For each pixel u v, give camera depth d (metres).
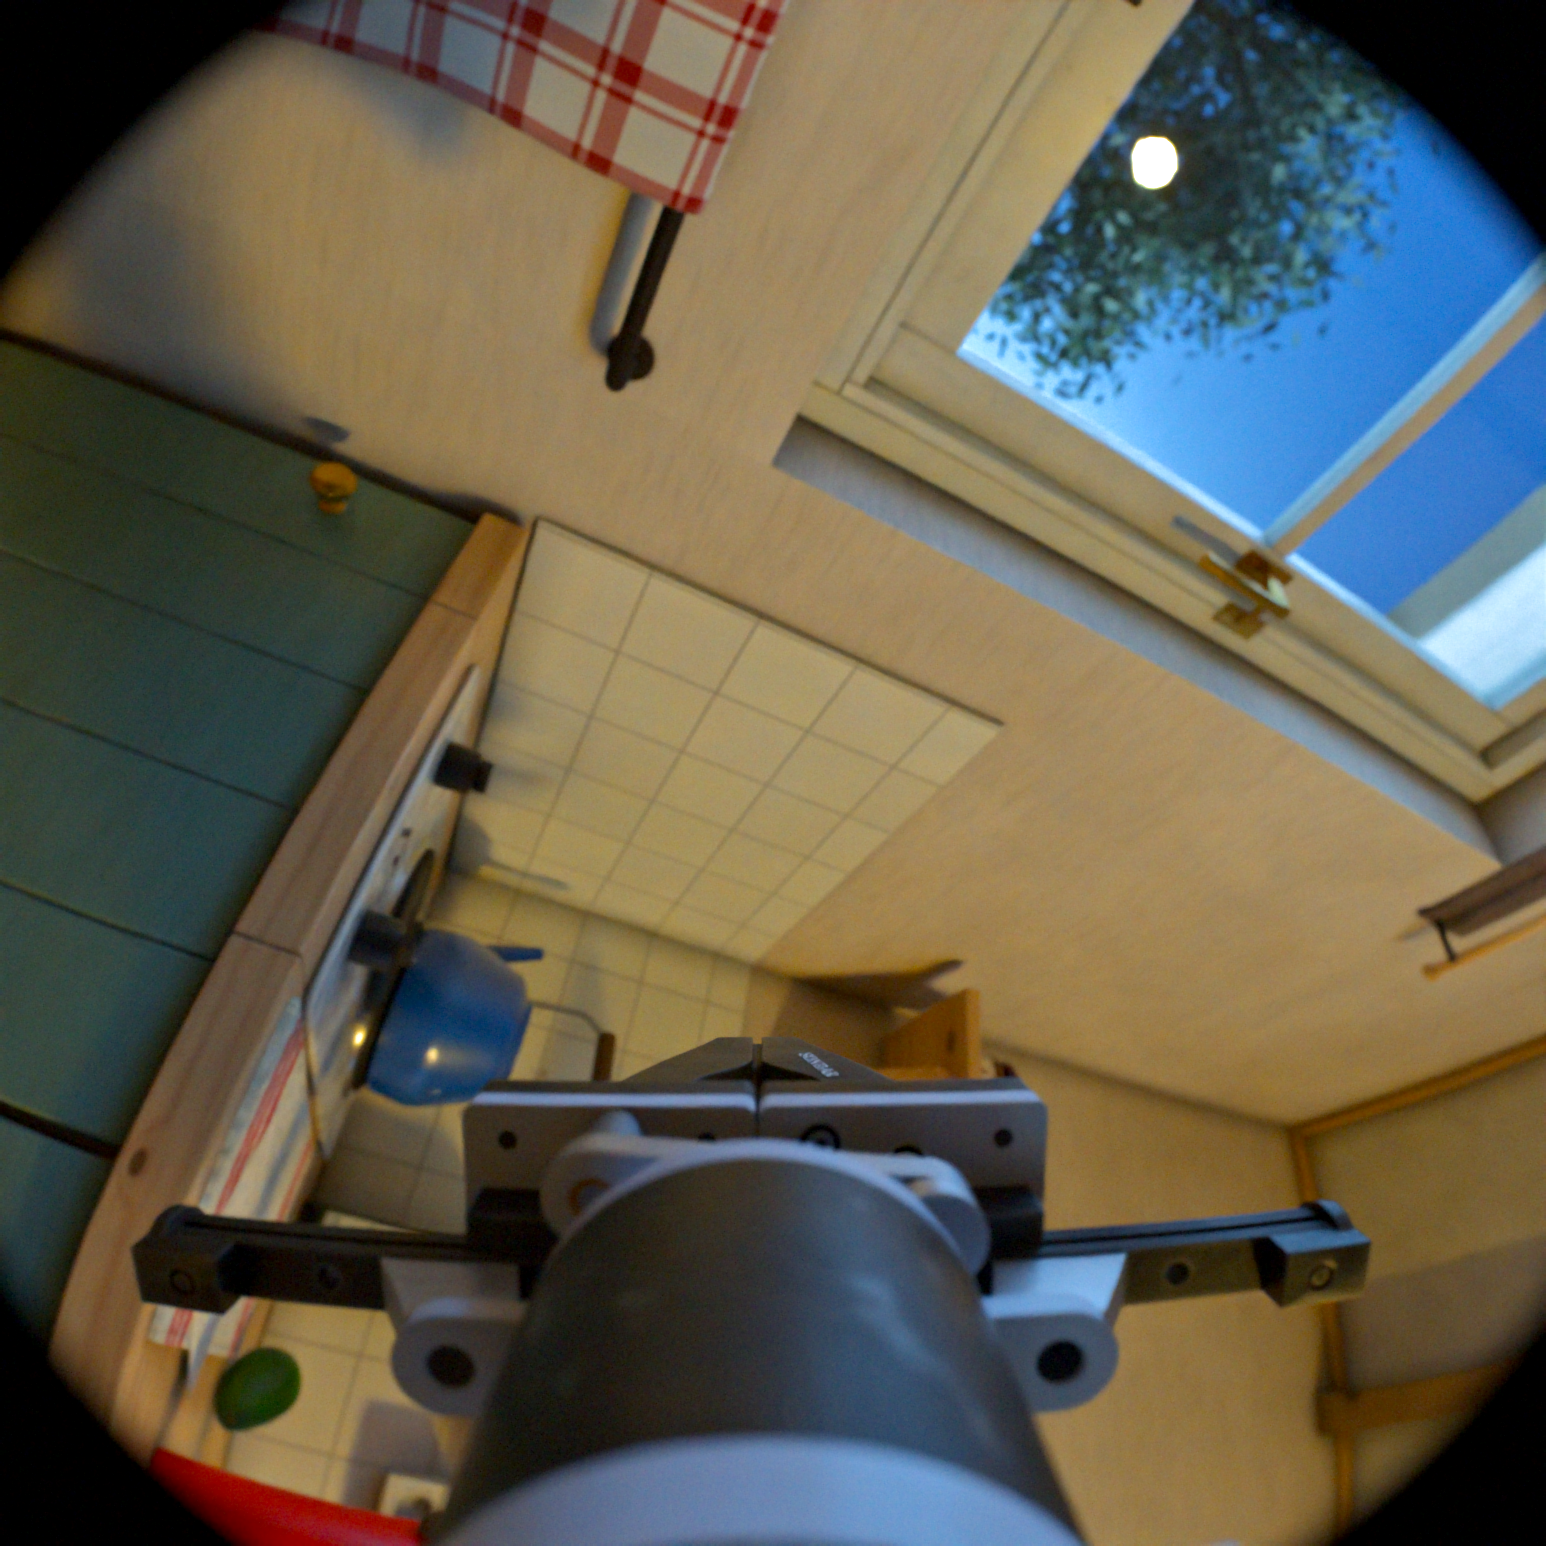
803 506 0.622
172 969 0.379
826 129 0.427
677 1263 0.069
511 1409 0.059
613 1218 0.083
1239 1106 1.478
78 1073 0.335
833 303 0.504
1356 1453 1.157
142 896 0.389
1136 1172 1.327
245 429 0.612
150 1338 0.294
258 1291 0.104
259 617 0.507
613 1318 0.064
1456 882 0.884
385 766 0.477
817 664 0.735
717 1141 0.116
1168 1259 0.108
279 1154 0.499
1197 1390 1.141
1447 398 0.595
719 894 1.065
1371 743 0.846
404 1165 0.875
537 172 0.457
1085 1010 1.224
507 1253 0.107
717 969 1.187
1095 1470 1.009
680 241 0.484
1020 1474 0.052
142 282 0.517
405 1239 0.108
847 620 0.702
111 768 0.415
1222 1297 1.257
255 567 0.526
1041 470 0.701
